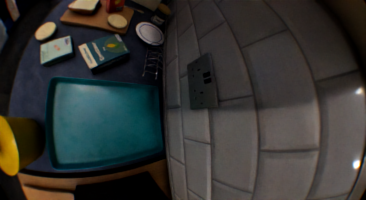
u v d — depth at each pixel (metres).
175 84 0.314
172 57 0.352
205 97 0.199
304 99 0.064
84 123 0.162
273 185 0.068
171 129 0.313
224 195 0.128
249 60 0.134
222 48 0.178
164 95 0.372
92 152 0.157
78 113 0.155
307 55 0.056
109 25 0.229
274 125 0.096
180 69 0.299
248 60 0.136
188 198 0.210
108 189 0.126
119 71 0.267
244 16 0.131
